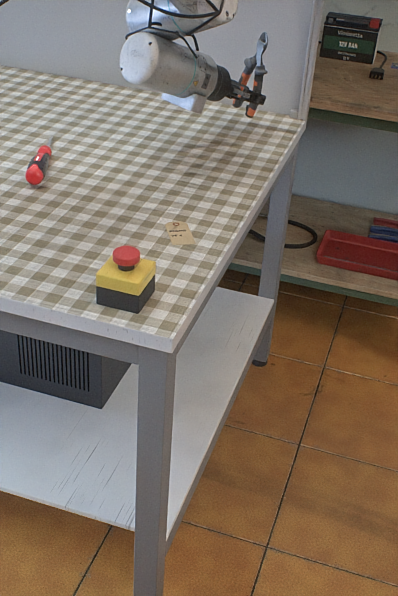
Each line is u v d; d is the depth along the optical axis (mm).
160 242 1326
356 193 2547
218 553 1682
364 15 2259
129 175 1538
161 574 1449
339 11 2275
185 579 1622
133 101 1884
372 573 1664
